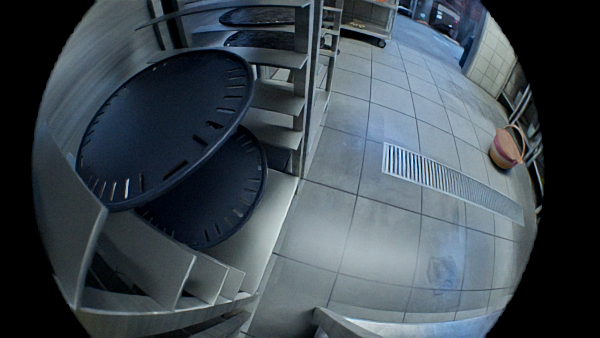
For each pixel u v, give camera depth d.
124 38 0.232
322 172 0.791
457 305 0.451
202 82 0.239
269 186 0.608
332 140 0.877
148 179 0.163
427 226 0.655
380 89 1.108
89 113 0.226
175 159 0.174
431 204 0.705
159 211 0.341
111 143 0.188
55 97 0.126
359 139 0.882
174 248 0.134
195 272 0.208
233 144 0.425
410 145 0.871
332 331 0.261
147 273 0.121
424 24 2.873
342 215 0.697
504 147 0.678
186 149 0.180
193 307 0.150
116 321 0.052
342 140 0.877
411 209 0.699
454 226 0.642
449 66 1.548
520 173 0.775
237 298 0.314
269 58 0.278
